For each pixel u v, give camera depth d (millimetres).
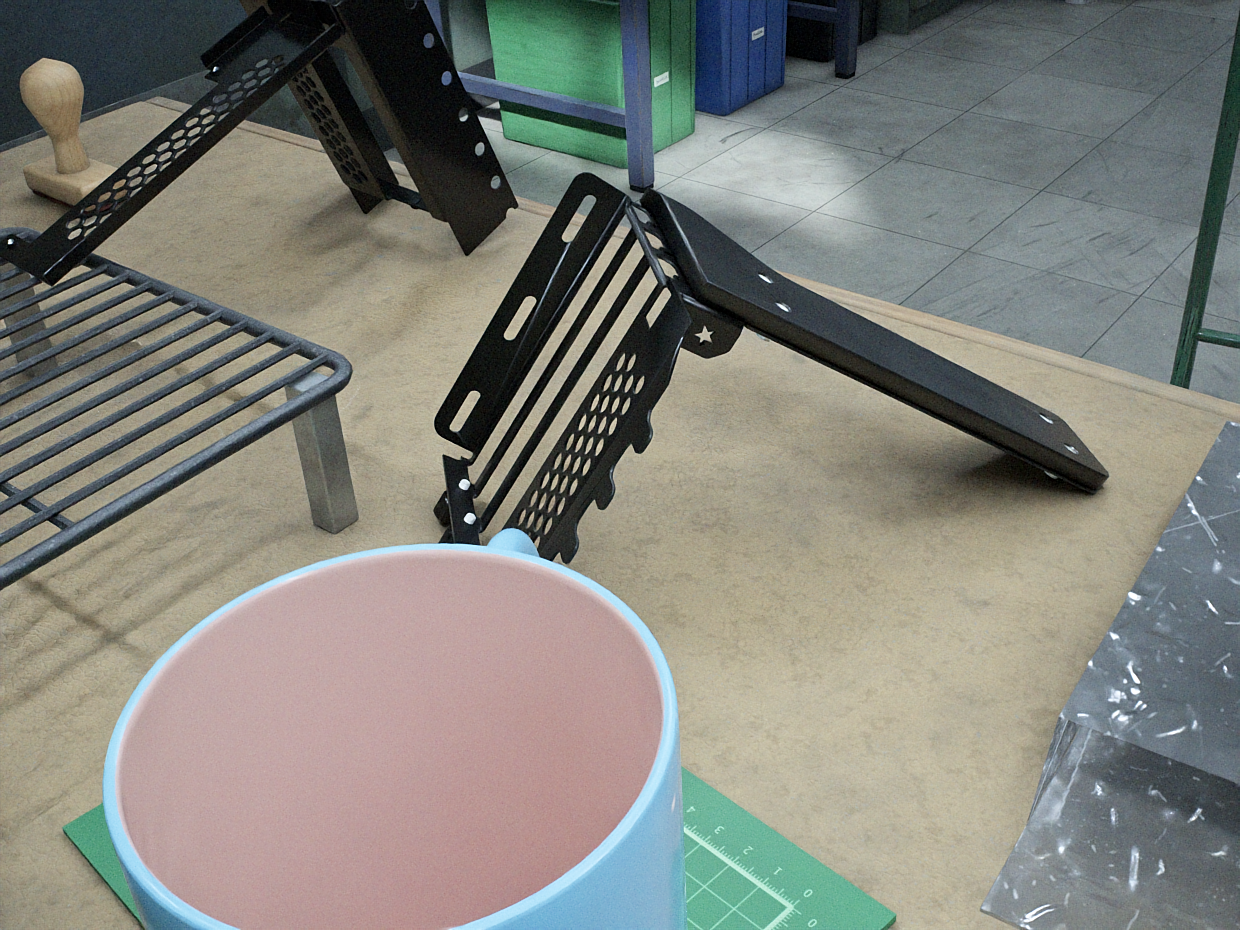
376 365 581
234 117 546
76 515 500
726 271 423
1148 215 2643
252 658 264
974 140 3000
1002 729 390
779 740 391
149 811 238
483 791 305
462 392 483
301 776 286
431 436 532
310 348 468
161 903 201
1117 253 2515
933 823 363
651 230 442
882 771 379
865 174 2871
